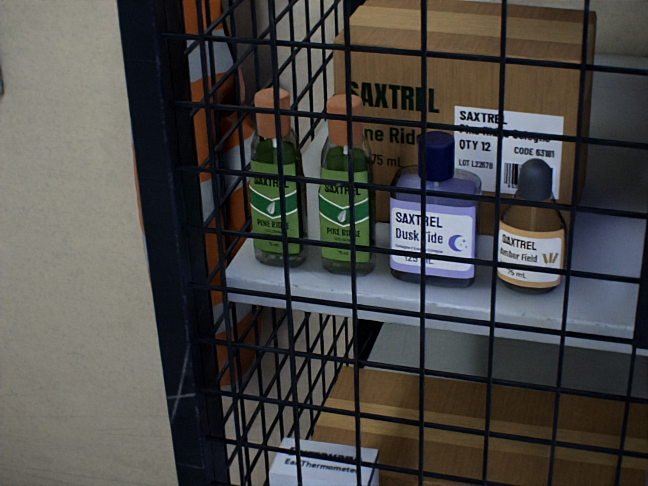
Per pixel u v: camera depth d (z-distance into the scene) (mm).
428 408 1269
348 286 955
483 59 750
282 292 966
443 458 1198
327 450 1120
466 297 934
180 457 994
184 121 872
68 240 1733
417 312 863
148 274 1605
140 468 1928
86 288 1769
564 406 1260
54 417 1928
